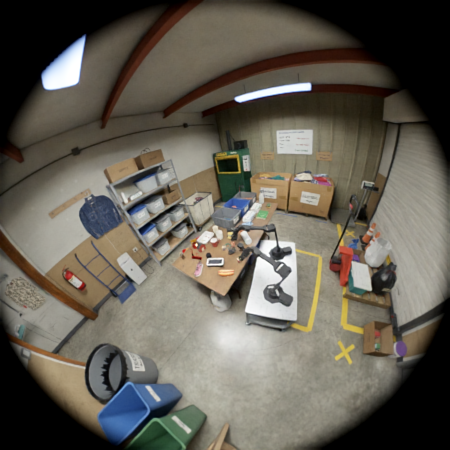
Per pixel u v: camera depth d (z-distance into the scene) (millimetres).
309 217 2819
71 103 525
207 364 1074
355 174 2111
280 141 2744
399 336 529
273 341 1159
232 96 1925
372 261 1271
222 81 1210
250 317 1280
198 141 3005
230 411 640
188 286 2006
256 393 754
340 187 2521
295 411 513
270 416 536
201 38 442
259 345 1161
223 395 783
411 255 733
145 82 864
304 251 2086
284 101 2074
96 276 1732
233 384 867
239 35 435
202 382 912
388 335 589
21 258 629
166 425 319
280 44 504
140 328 1479
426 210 537
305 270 1794
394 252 1080
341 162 2174
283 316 925
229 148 3277
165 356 1166
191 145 2870
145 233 2090
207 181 3699
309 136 2275
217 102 2209
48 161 819
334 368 708
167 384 828
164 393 655
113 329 1445
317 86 1247
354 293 1174
